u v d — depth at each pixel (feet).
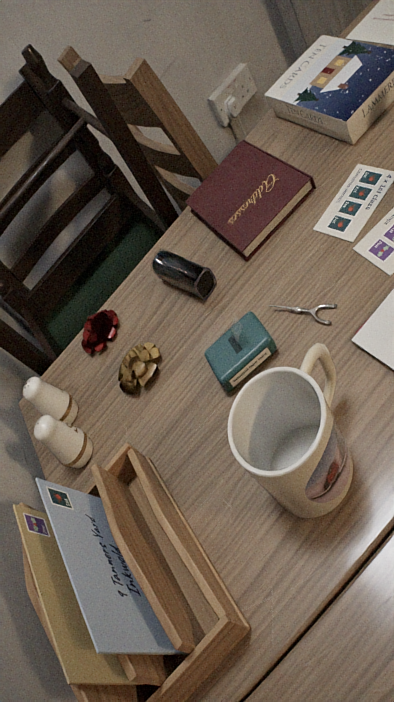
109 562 1.331
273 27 4.510
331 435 1.129
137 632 1.178
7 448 2.142
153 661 1.193
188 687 1.224
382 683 1.044
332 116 1.889
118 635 1.116
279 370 1.220
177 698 1.221
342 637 1.141
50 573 1.277
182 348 1.903
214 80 4.455
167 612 1.184
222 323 1.848
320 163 1.975
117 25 3.773
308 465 1.088
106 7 3.658
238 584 1.341
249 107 4.789
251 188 2.043
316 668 1.138
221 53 4.365
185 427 1.705
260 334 1.607
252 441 1.326
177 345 1.927
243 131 4.699
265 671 1.202
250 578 1.331
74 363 2.245
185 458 1.641
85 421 2.010
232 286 1.915
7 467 2.010
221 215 2.068
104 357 2.145
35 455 2.353
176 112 2.322
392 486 1.244
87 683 1.064
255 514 1.410
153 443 1.751
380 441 1.315
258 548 1.359
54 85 3.268
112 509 1.378
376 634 1.103
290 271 1.785
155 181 2.643
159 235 3.924
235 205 2.048
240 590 1.330
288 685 1.152
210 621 1.308
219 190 2.161
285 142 2.167
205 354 1.706
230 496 1.481
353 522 1.255
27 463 2.208
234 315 1.834
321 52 2.151
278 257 1.852
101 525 1.454
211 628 1.297
